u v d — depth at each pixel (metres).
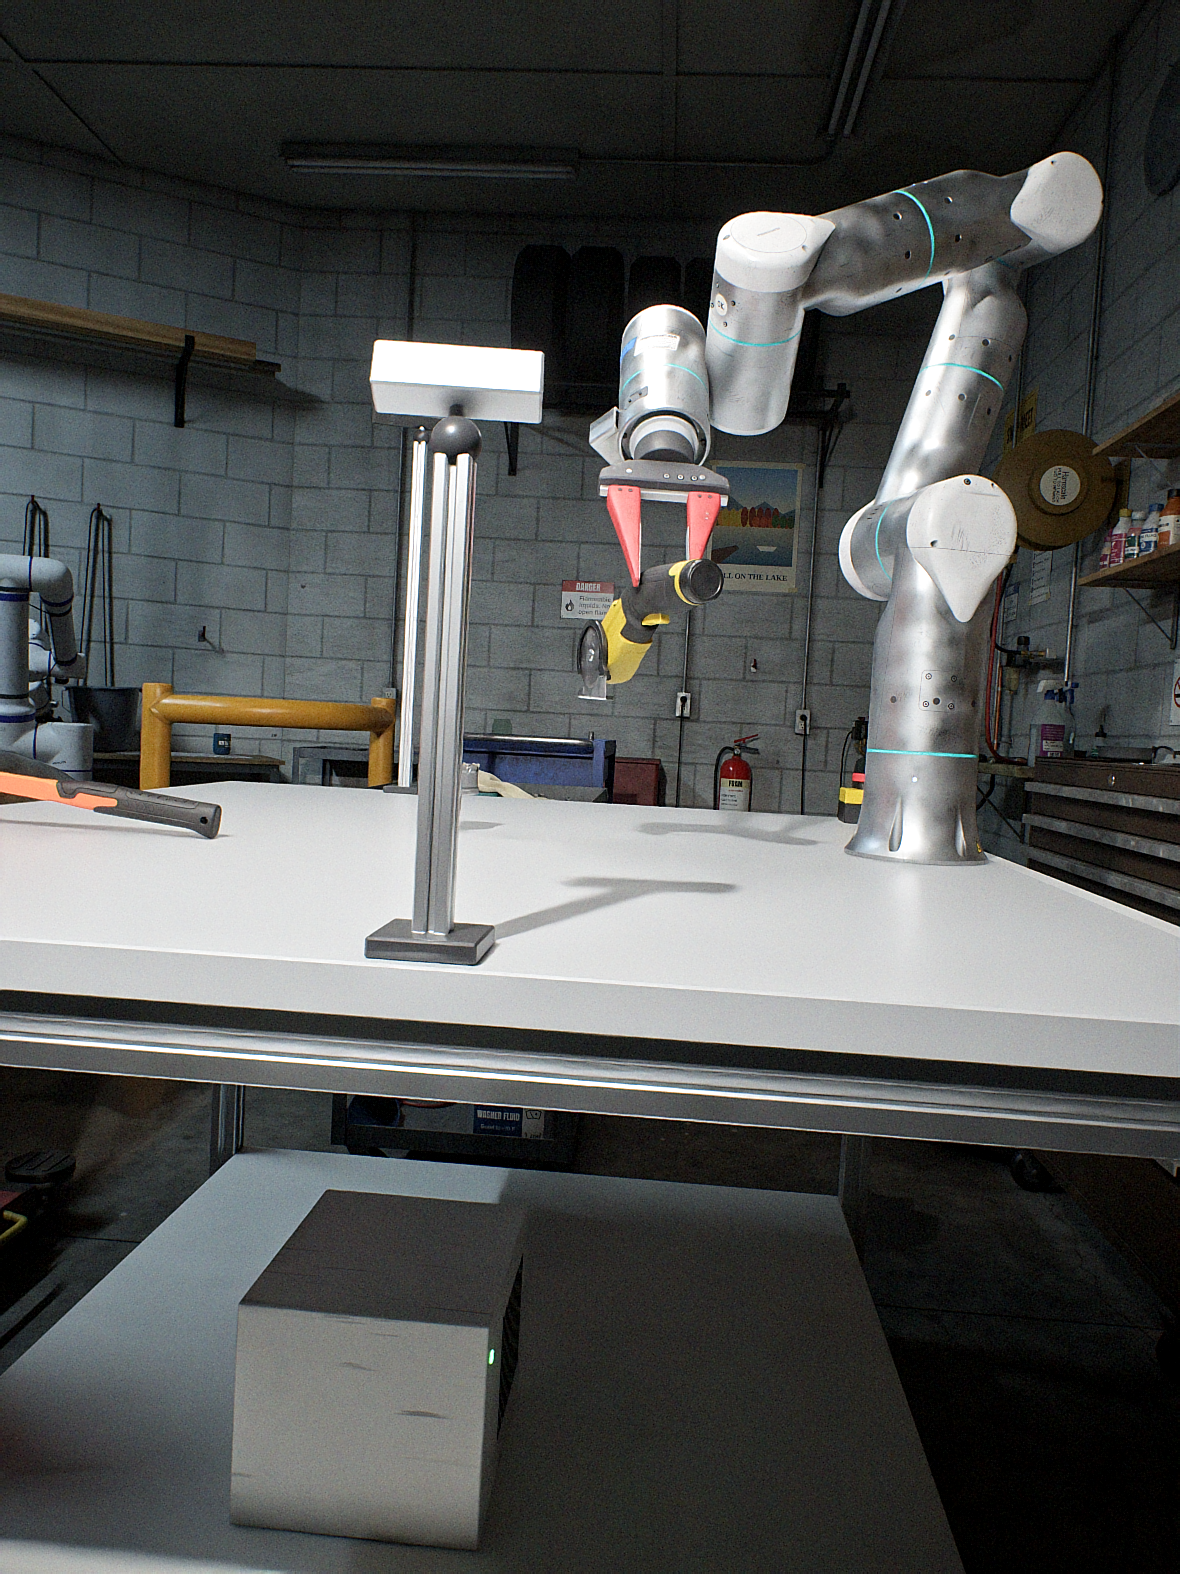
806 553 5.237
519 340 4.645
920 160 4.565
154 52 4.105
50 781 1.080
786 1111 0.576
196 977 0.587
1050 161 1.227
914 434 1.310
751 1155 2.720
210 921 0.669
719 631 5.276
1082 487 3.447
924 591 1.222
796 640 5.258
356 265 5.303
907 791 1.236
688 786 5.318
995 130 4.314
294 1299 1.072
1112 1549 1.435
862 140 4.438
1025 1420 1.702
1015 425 4.560
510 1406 1.253
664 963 0.620
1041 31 3.708
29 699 4.405
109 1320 1.414
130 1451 1.168
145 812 1.077
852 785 4.974
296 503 5.374
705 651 5.285
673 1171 2.594
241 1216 1.724
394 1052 0.601
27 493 4.886
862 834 1.275
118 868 0.863
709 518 1.106
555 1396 1.305
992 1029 0.556
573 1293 1.545
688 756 5.313
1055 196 1.228
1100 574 3.053
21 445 4.863
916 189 1.196
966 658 1.227
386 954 0.589
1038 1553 1.421
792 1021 0.564
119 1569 1.008
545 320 4.602
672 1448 1.222
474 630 5.348
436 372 0.588
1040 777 2.576
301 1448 1.062
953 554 1.201
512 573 5.325
